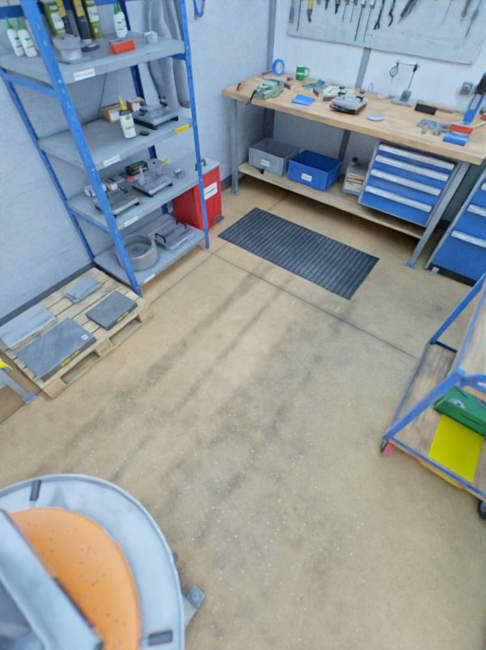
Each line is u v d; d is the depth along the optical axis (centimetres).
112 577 83.7
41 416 176.3
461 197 265.2
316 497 152.8
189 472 159.1
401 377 194.1
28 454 163.7
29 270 204.6
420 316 224.9
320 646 121.1
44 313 200.4
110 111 184.9
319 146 310.0
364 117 219.7
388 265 258.6
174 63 206.5
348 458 164.2
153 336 211.4
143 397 184.1
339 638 122.5
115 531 98.3
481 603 129.4
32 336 191.9
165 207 272.0
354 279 246.7
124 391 186.3
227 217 298.7
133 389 187.2
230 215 300.8
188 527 144.6
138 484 155.5
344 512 149.0
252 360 200.6
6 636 60.6
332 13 238.1
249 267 255.2
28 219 189.2
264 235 280.6
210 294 236.1
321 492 154.1
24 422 174.1
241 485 155.7
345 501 151.8
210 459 163.1
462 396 163.7
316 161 298.9
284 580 133.2
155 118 179.9
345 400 184.3
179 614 86.2
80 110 183.5
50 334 187.8
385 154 218.2
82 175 202.6
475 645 121.7
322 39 252.1
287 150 309.6
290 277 248.5
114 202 190.6
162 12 185.4
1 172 167.2
